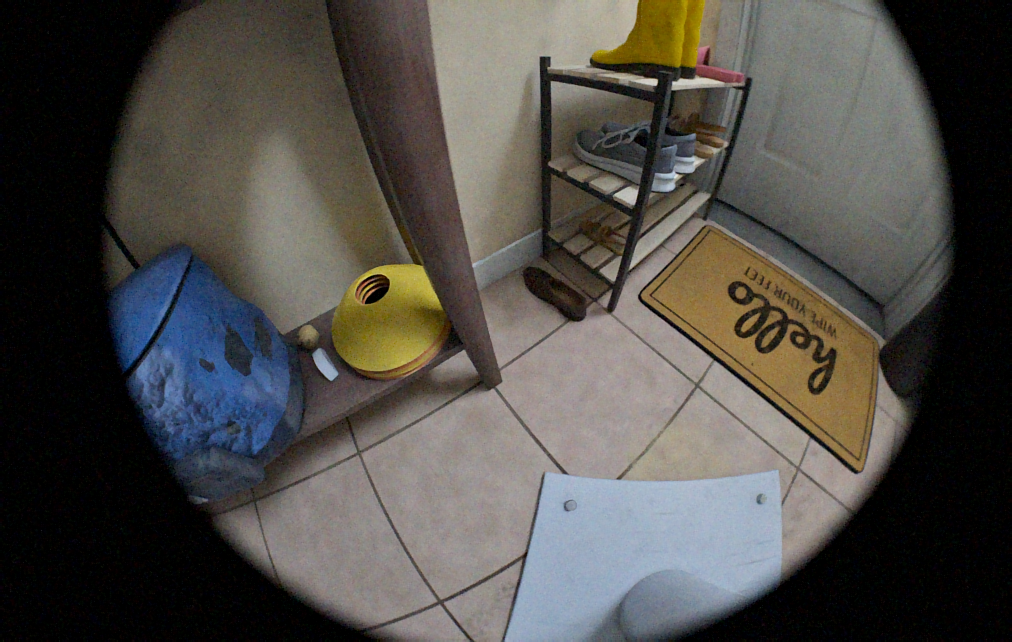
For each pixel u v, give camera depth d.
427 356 0.321
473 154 0.474
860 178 0.442
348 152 0.334
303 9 0.193
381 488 0.320
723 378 0.445
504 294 0.657
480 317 0.324
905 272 0.355
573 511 0.296
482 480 0.348
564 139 0.595
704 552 0.203
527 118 0.503
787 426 0.331
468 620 0.157
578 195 0.740
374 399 0.290
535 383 0.486
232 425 0.144
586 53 0.497
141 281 0.103
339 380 0.295
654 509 0.280
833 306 0.504
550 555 0.242
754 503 0.239
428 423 0.423
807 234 0.653
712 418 0.389
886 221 0.396
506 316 0.608
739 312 0.552
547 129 0.507
